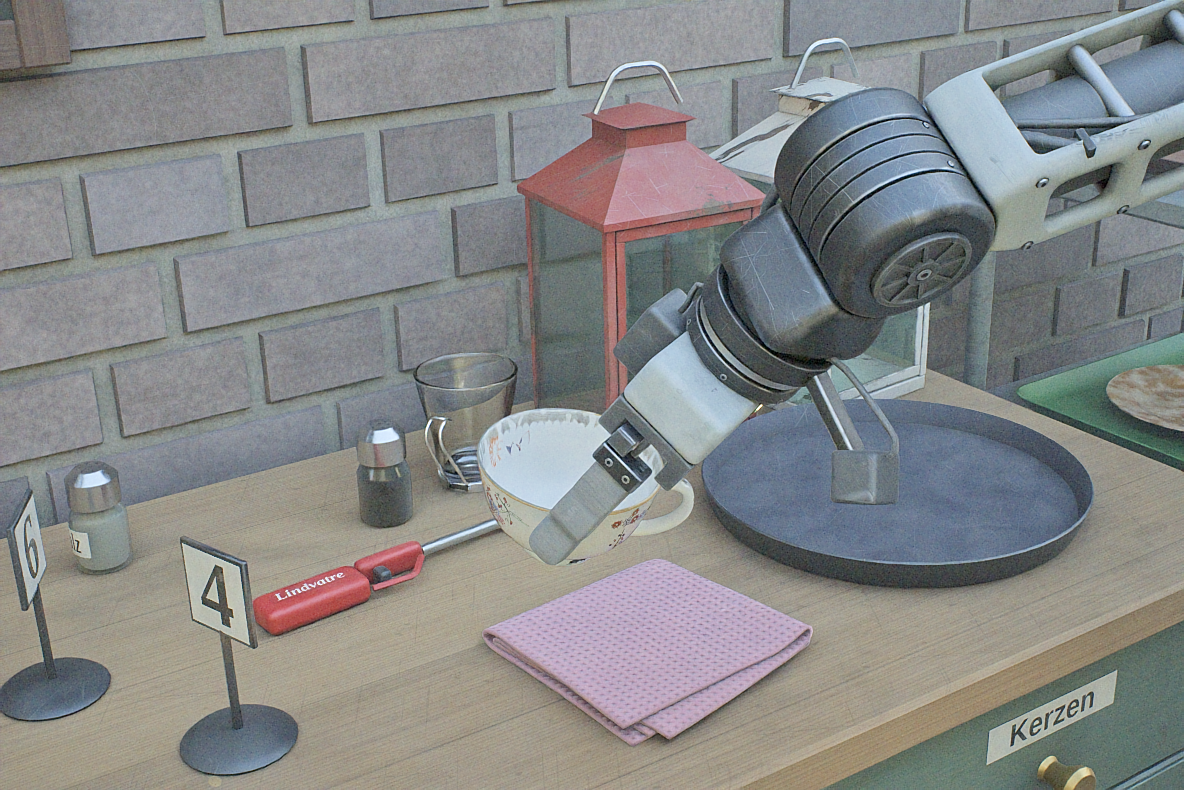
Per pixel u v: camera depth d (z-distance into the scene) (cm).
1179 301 193.1
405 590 103.2
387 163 124.5
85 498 104.0
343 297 125.7
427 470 121.9
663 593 99.5
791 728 86.6
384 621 99.3
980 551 104.7
